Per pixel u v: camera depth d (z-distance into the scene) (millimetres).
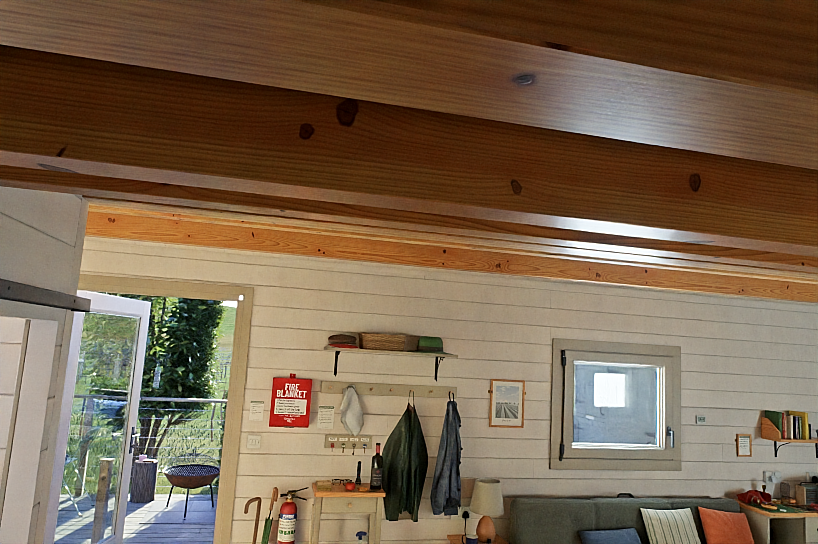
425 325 4267
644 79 214
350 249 3550
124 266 3845
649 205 835
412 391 4105
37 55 671
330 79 229
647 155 844
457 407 4249
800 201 898
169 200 1238
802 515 4321
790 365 4958
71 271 1665
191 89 706
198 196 1225
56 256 1543
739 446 4740
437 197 762
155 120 692
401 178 754
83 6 187
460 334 4320
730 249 1516
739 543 4172
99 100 680
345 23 188
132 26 198
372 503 3782
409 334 4231
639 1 203
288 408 3894
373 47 202
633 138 271
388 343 3984
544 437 4375
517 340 4418
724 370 4802
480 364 4327
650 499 4315
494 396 4313
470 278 4390
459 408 4251
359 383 4088
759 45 213
